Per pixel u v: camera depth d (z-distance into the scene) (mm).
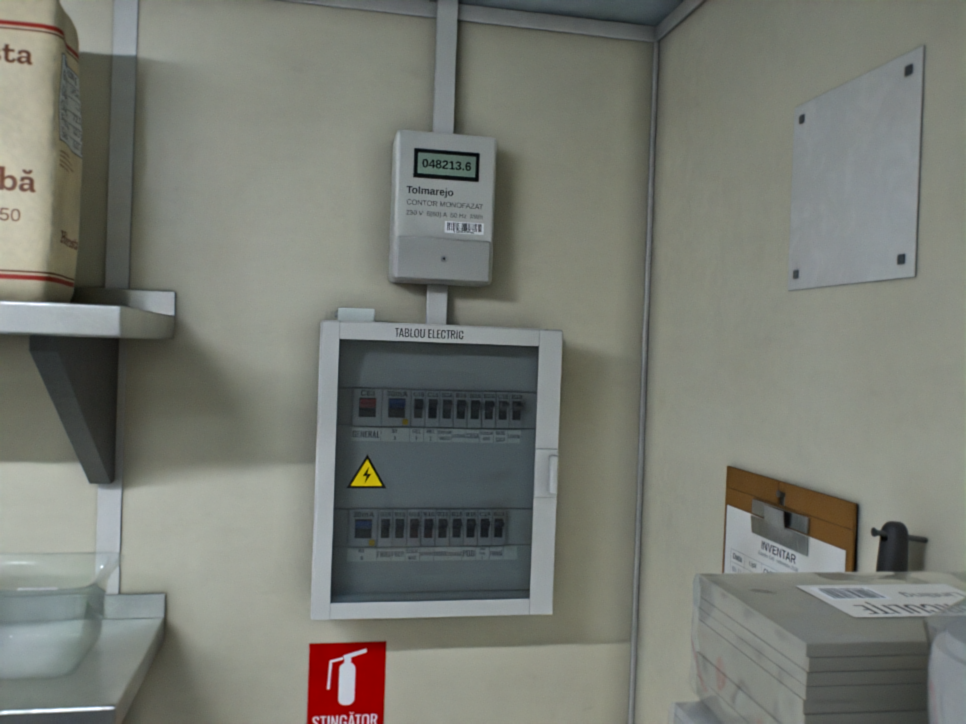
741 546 896
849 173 744
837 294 758
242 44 1080
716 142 1000
